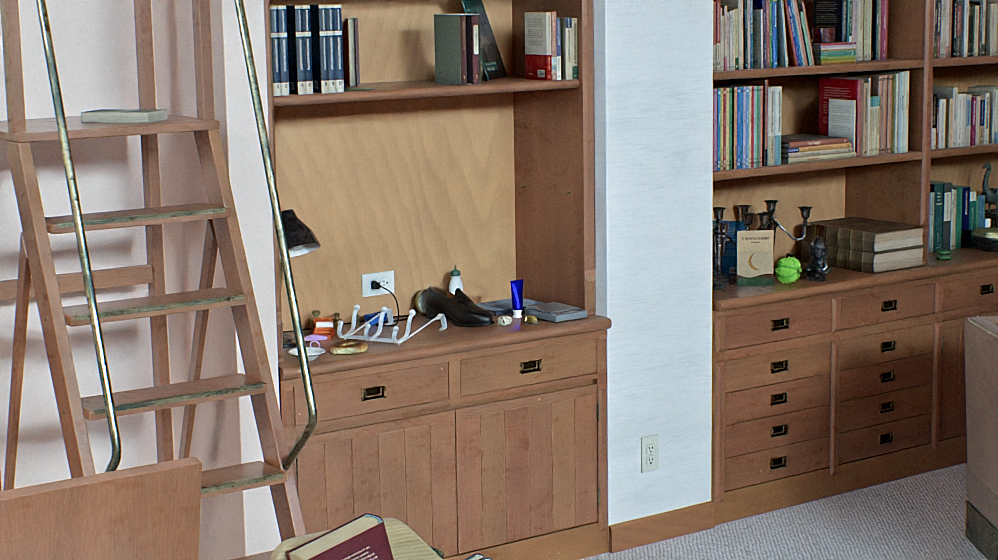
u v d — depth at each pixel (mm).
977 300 6445
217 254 4753
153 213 4303
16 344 4359
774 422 5926
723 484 5815
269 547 4858
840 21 6137
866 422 6188
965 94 6394
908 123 6302
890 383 6233
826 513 5940
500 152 5671
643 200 5466
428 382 5093
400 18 5390
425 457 5122
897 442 6296
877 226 6291
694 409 5705
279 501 4342
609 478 5536
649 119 5436
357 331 5287
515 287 5445
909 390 6296
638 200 5454
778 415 5932
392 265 5491
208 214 4356
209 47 4441
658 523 5659
